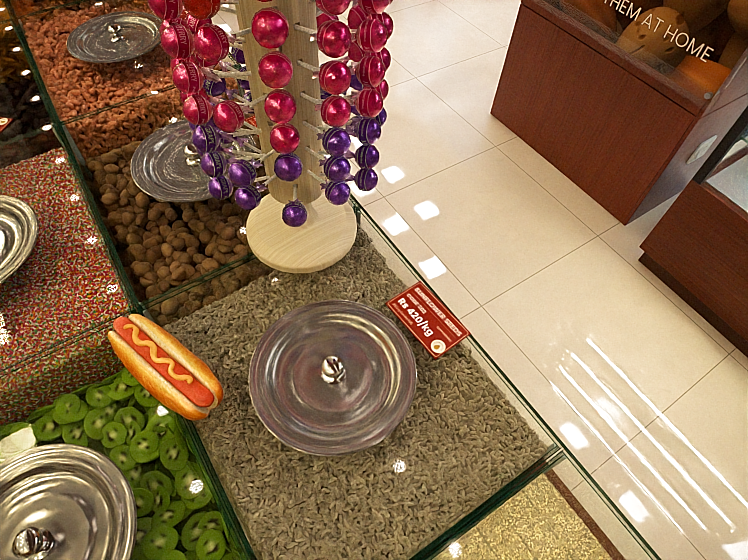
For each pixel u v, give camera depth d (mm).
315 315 586
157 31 933
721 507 1322
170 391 481
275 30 331
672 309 1694
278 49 406
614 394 1506
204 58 356
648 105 1600
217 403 499
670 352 1596
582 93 1798
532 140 2122
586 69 1738
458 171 2047
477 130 2206
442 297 1687
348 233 641
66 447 486
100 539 450
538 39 1855
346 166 465
